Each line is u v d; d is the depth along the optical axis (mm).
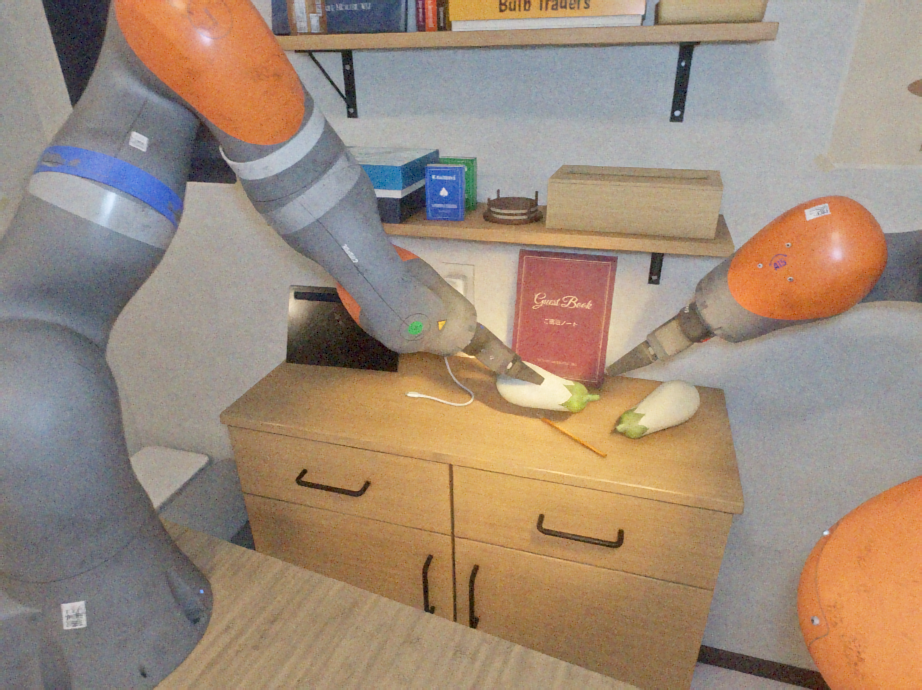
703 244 891
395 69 1099
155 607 718
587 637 1097
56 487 572
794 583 1336
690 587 977
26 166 1362
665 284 1128
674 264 1107
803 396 1145
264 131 613
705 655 1496
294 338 1222
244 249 1375
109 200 568
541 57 1020
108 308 652
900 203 960
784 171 988
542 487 975
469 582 1073
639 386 1184
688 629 1017
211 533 1412
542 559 1045
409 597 1195
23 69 1330
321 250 722
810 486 1222
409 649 756
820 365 1110
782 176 992
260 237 1348
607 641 1087
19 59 1319
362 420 1092
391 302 749
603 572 1017
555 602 1082
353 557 1191
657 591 1001
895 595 329
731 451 989
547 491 976
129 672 696
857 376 1099
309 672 730
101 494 615
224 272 1421
